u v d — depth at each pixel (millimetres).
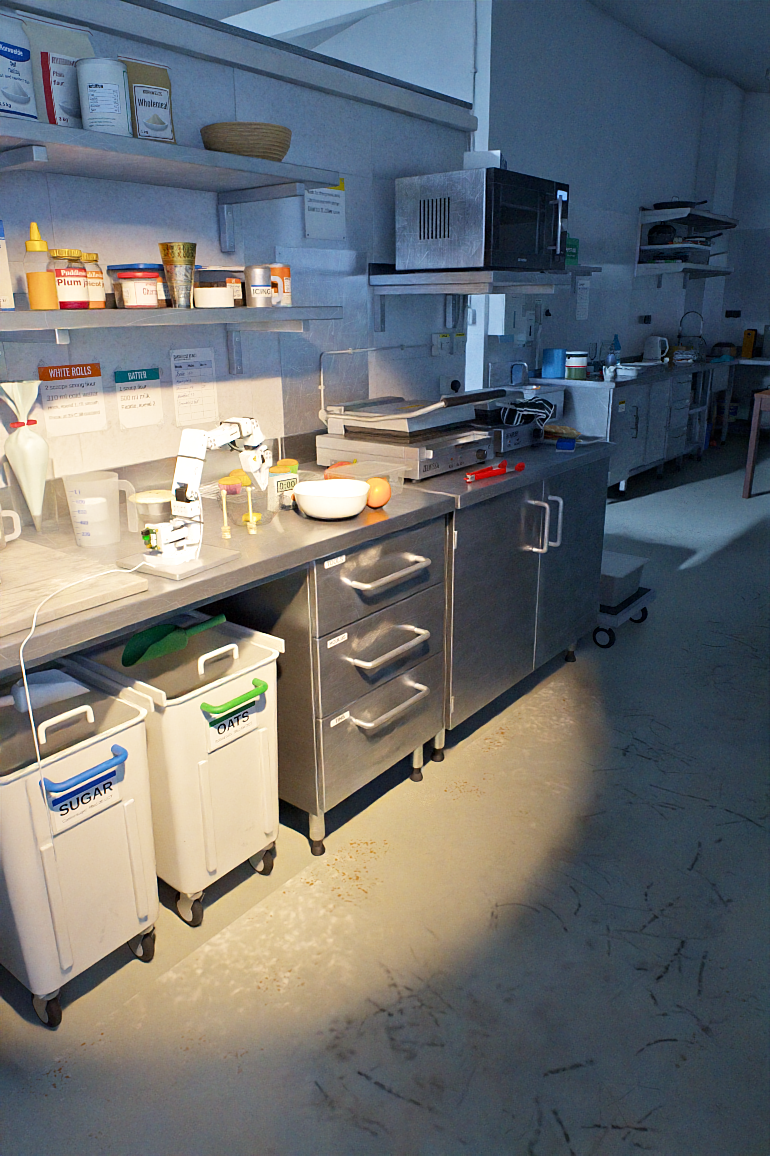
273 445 2578
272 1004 1706
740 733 2760
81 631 1377
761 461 7429
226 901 2006
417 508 2096
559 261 2857
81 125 1734
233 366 2381
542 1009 1687
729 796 2409
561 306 6194
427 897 2014
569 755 2640
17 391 1779
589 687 3104
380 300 2829
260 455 1809
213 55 2101
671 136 7215
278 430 2610
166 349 2219
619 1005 1694
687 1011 1676
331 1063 1570
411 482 2400
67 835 1528
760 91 7812
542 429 2945
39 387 1956
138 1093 1511
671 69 6954
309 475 2428
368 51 5405
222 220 2257
